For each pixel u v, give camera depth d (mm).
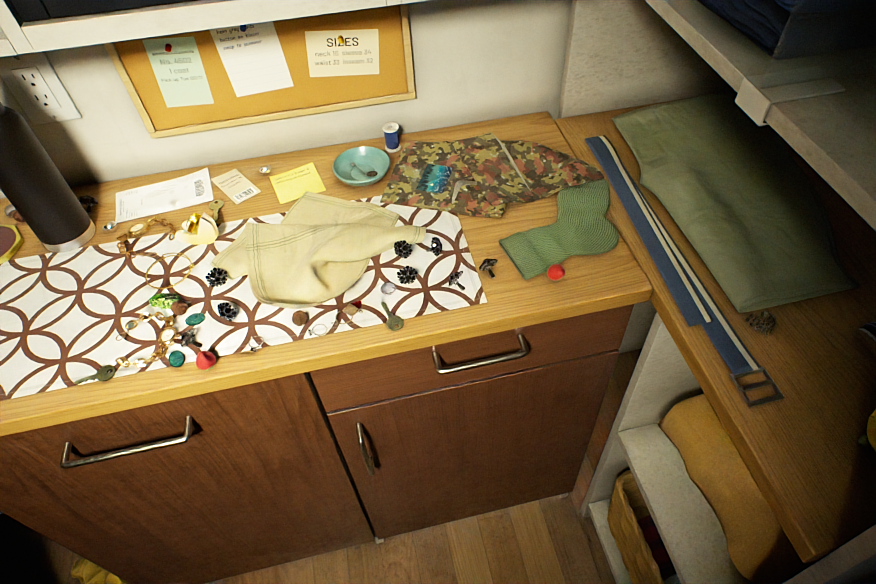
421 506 1285
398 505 1250
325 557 1445
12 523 1516
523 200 932
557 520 1490
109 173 989
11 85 842
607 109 1094
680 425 929
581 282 826
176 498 995
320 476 1060
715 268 818
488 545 1455
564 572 1412
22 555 1465
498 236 888
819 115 531
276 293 817
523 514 1502
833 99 547
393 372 864
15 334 788
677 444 935
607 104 1085
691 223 868
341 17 877
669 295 807
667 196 911
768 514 819
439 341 792
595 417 1146
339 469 1057
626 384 1738
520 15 949
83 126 918
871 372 723
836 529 605
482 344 863
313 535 1265
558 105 1100
